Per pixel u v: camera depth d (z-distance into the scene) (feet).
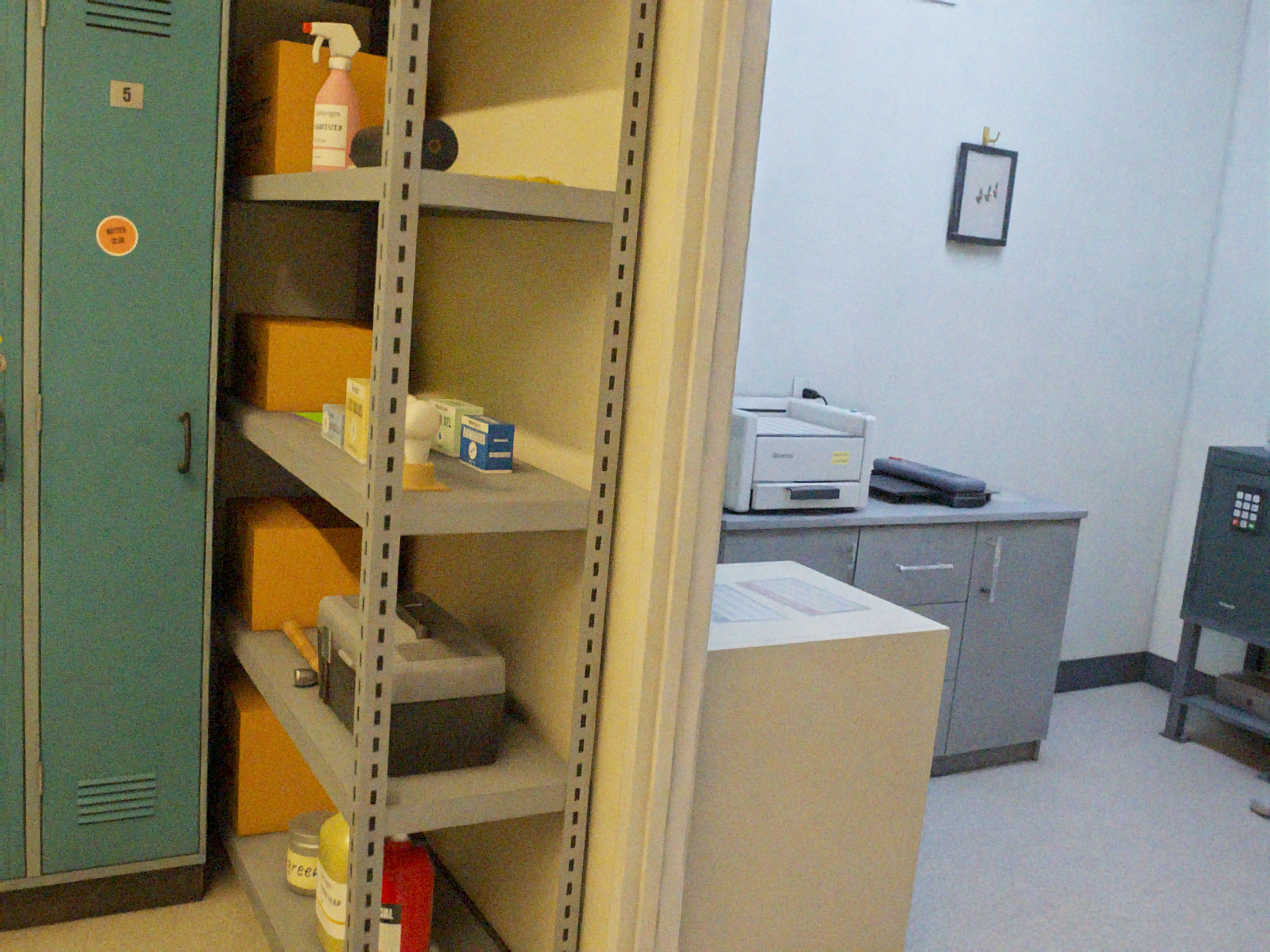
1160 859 9.668
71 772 7.250
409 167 5.039
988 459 12.370
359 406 6.183
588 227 6.112
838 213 10.907
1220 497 11.882
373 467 5.239
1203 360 13.505
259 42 8.341
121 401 6.985
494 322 7.147
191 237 6.992
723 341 5.552
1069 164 12.119
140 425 7.060
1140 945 8.332
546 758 6.284
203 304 7.095
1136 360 13.136
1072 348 12.635
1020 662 11.058
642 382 5.664
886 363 11.499
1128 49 12.203
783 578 7.870
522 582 6.846
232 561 8.362
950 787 10.741
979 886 8.989
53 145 6.562
